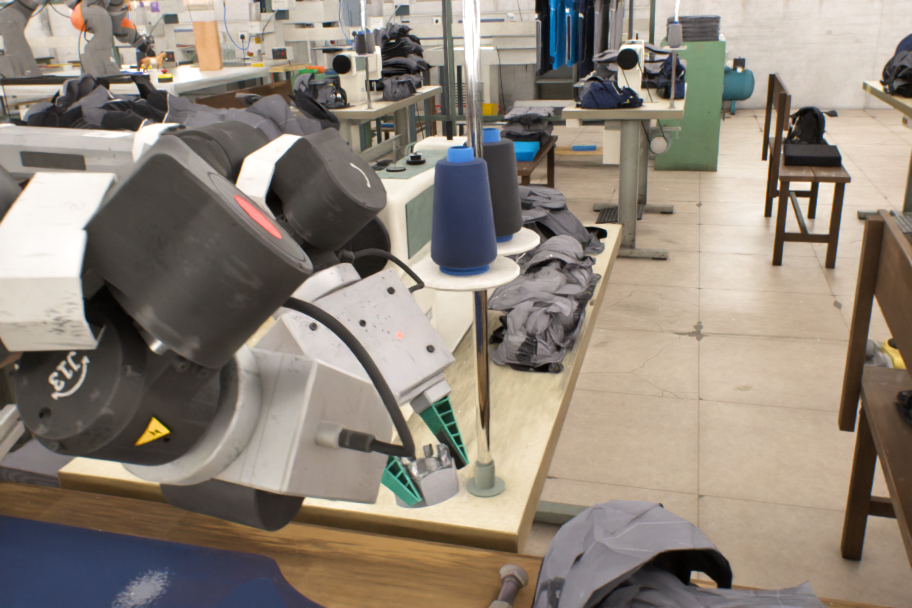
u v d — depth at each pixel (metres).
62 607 0.740
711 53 5.763
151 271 0.284
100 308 0.305
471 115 0.757
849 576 1.844
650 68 4.515
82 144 0.624
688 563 0.617
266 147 0.603
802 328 3.195
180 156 0.287
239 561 0.793
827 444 2.379
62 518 0.872
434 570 0.770
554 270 1.337
